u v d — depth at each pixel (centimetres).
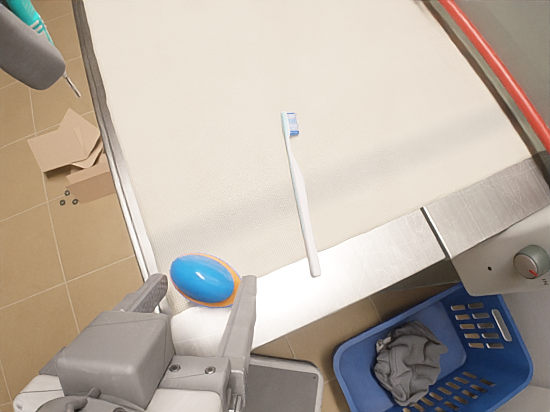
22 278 107.3
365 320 111.4
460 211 35.2
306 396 83.0
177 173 34.2
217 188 34.0
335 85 38.8
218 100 37.3
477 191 36.1
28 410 10.1
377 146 36.7
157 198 33.3
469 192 36.0
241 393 14.2
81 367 9.9
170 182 33.7
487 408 80.4
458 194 35.8
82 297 107.2
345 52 40.5
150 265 31.4
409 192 35.2
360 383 104.7
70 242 112.4
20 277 107.3
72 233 113.4
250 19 41.2
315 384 84.1
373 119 37.7
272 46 40.1
